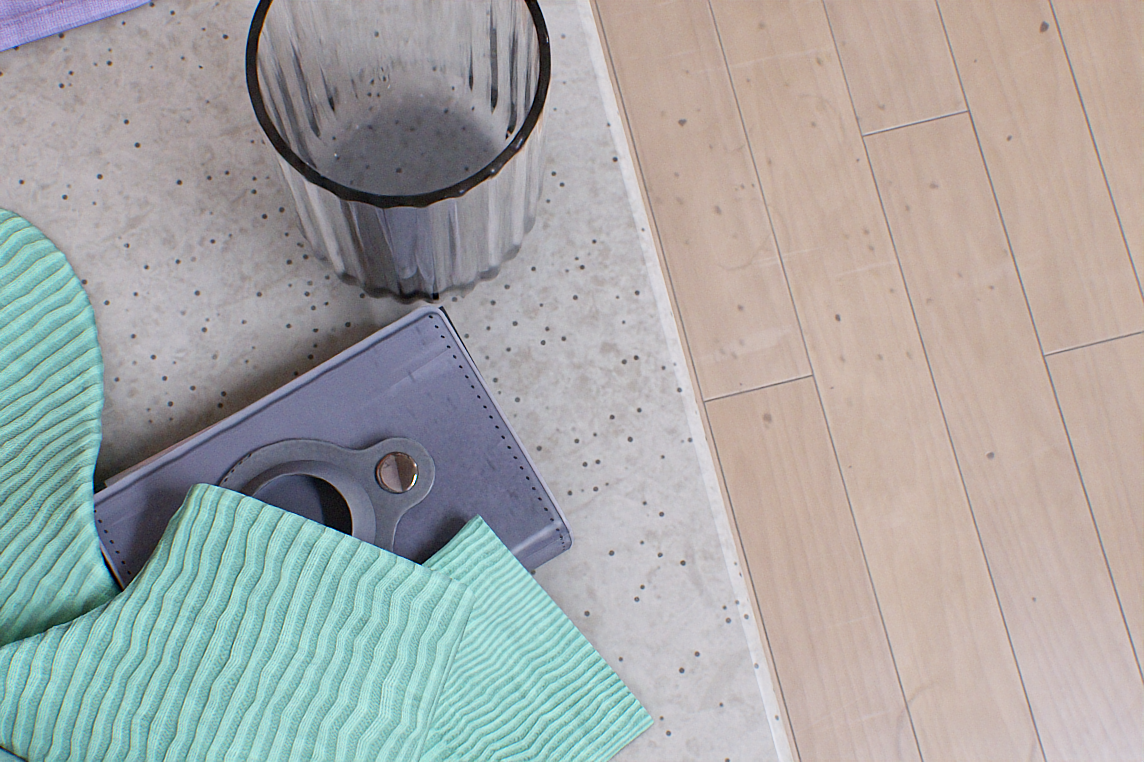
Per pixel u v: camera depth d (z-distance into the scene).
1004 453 1.424
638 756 0.538
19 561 0.527
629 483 0.553
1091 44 1.487
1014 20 1.490
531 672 0.537
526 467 0.530
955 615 1.401
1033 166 1.467
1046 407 1.432
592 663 0.539
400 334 0.537
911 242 1.454
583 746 0.534
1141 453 1.426
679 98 1.474
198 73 0.574
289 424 0.531
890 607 1.401
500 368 0.558
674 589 0.547
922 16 1.489
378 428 0.532
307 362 0.558
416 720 0.514
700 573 0.548
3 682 0.513
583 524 0.550
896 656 1.395
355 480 0.525
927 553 1.409
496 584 0.524
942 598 1.403
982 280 1.450
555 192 0.569
